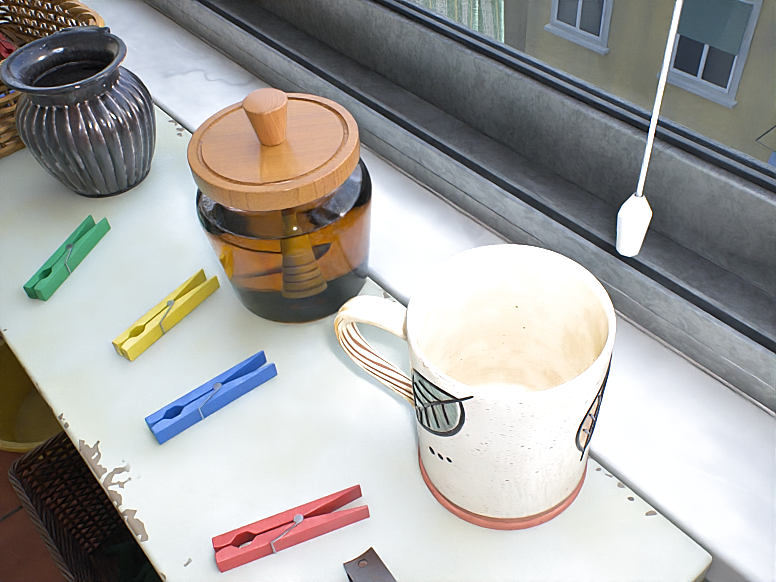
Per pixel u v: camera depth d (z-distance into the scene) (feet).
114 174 1.839
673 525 1.216
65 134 1.724
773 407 1.337
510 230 1.673
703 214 1.439
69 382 1.504
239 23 2.337
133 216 1.848
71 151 1.745
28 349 1.572
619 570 1.171
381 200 1.824
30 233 1.830
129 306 1.637
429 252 1.687
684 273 1.516
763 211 1.336
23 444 4.735
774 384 1.309
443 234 1.725
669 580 1.156
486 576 1.178
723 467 1.278
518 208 1.611
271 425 1.399
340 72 2.141
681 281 1.457
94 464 1.369
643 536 1.205
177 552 1.242
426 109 1.983
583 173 1.631
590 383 1.013
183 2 2.424
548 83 1.608
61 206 1.894
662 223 1.529
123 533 4.698
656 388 1.395
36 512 3.755
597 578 1.165
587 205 1.677
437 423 1.098
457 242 1.703
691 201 1.445
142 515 1.292
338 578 1.192
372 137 1.933
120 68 1.840
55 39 1.833
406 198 1.822
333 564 1.208
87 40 1.833
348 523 1.247
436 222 1.755
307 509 1.239
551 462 1.106
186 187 1.913
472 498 1.187
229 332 1.565
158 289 1.667
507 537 1.219
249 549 1.199
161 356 1.533
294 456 1.350
